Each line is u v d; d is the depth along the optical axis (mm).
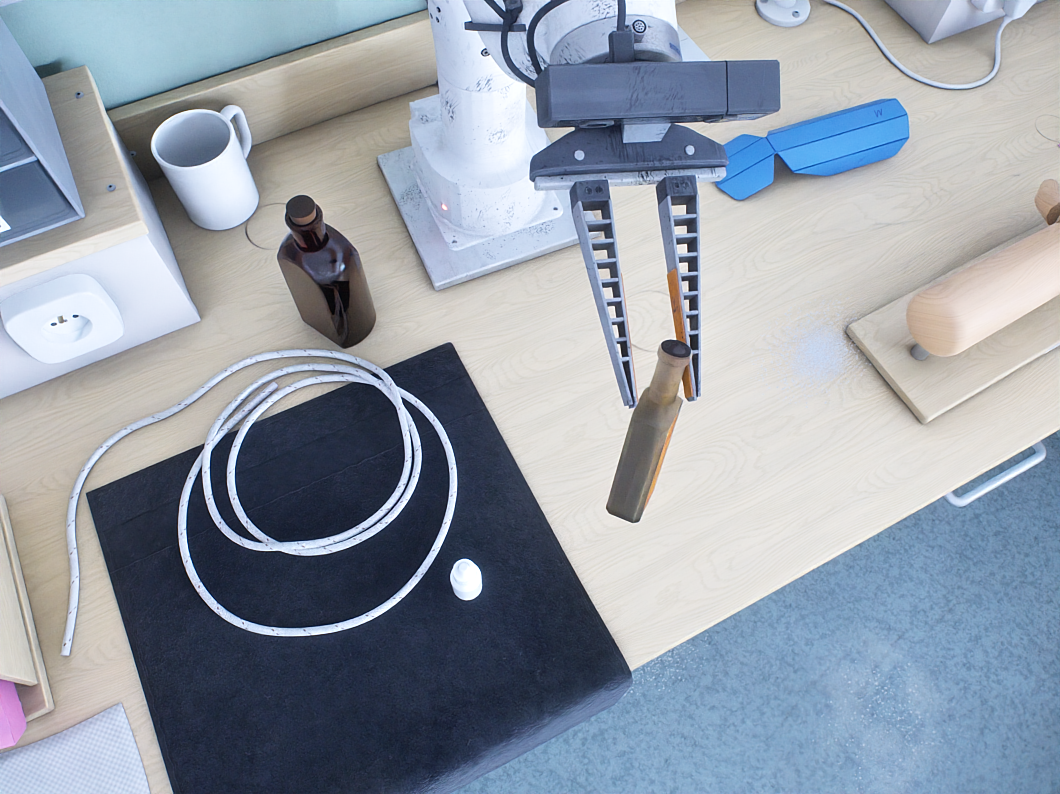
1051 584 1578
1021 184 911
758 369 790
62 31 717
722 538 711
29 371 738
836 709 1461
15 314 649
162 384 762
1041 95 979
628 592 687
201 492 711
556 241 837
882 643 1517
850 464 747
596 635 665
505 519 709
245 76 824
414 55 902
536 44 482
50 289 660
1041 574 1586
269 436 737
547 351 792
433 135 798
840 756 1425
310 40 847
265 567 682
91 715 629
